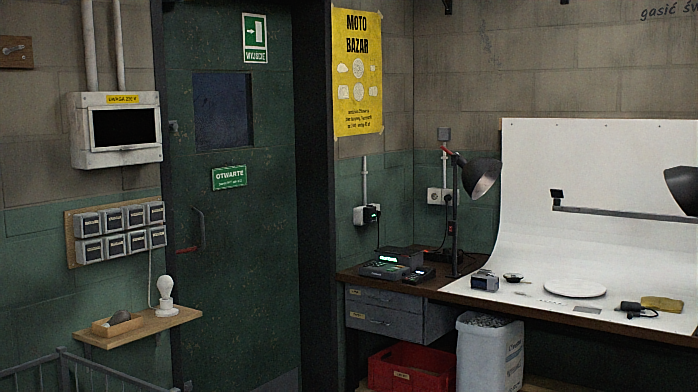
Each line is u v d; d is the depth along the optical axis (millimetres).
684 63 2916
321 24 3066
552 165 3242
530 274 3161
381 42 3437
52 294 2094
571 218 3223
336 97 3165
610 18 3069
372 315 3209
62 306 2124
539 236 3309
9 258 1975
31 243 2026
